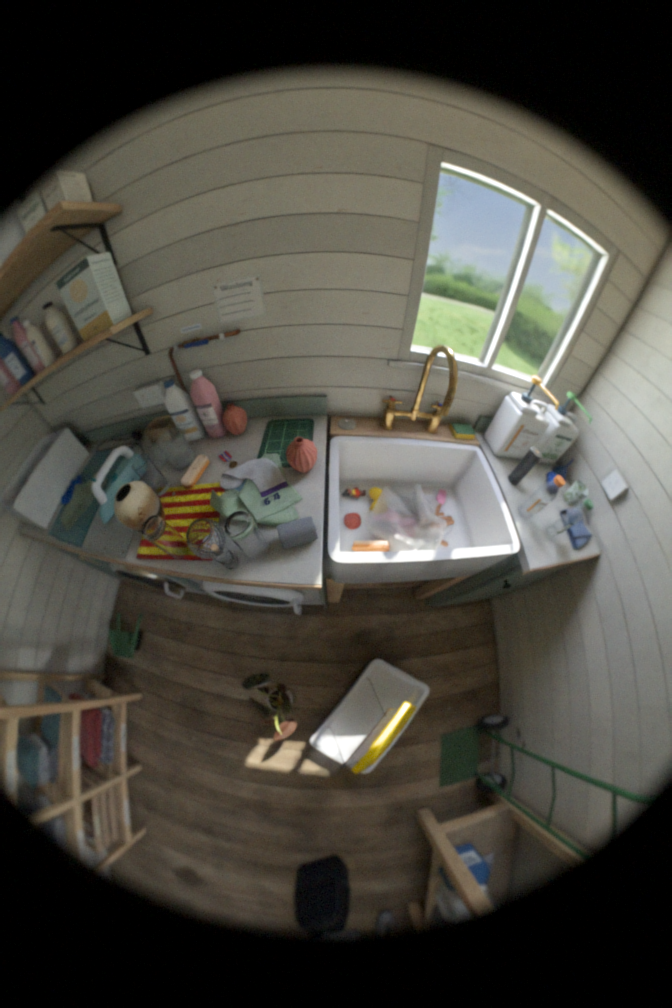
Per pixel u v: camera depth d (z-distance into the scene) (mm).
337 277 415
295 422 786
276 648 1147
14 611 375
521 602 965
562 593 687
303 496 615
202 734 786
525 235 212
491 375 621
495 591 921
